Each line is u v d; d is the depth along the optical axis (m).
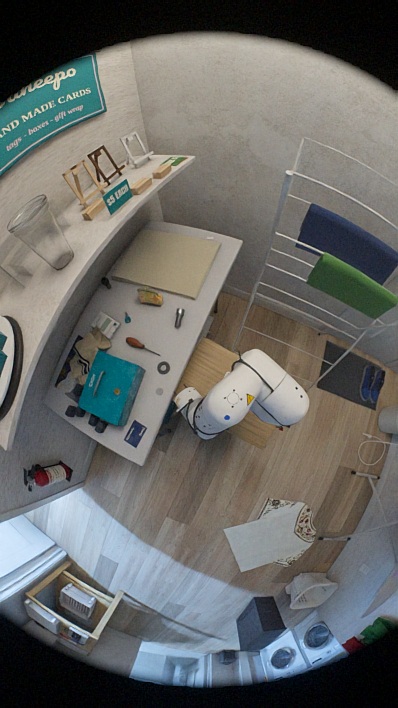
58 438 0.884
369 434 1.326
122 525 1.178
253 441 0.793
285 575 1.018
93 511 1.197
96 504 1.216
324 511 1.183
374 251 0.550
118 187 0.369
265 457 1.322
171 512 1.222
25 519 1.064
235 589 0.994
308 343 1.521
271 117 0.336
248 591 0.980
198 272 0.812
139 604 0.899
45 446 0.781
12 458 0.550
